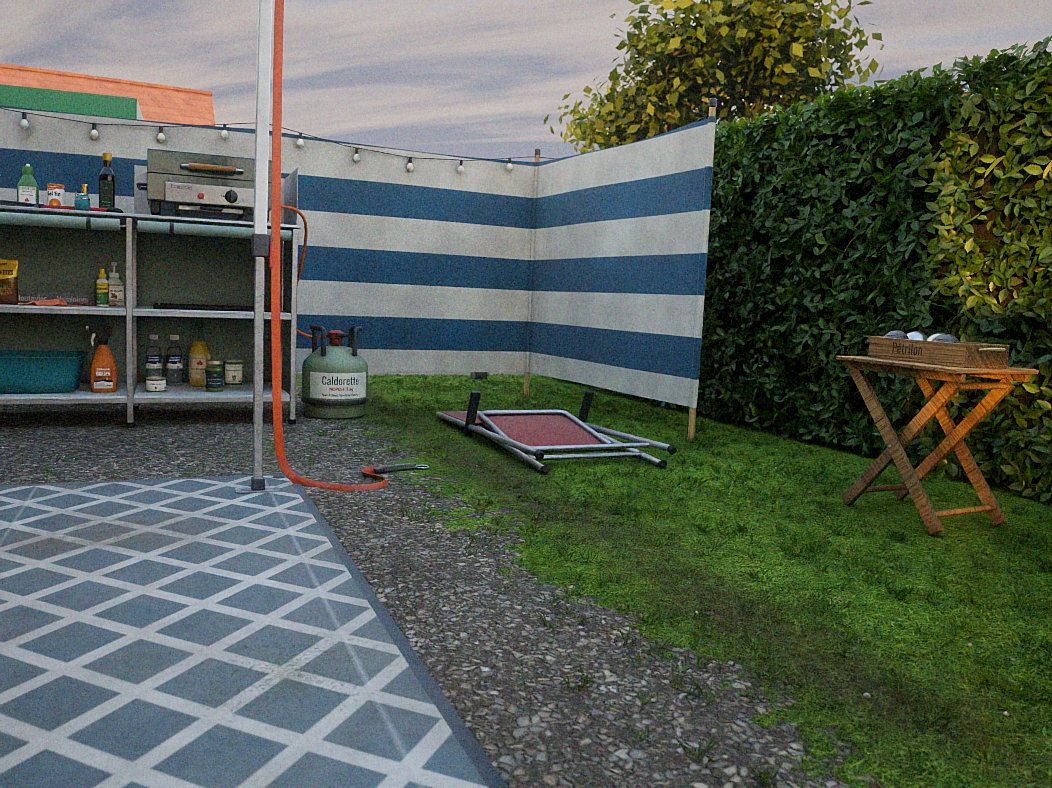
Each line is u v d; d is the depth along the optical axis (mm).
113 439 2695
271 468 2379
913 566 1708
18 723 928
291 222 3302
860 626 1365
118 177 3452
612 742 971
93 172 3411
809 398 3290
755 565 1678
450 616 1340
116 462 2352
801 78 17303
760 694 1108
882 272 2926
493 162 4193
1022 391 2432
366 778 868
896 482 2577
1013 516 2181
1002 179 2478
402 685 1085
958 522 2095
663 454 2897
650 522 1980
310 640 1211
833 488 2393
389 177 3956
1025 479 2406
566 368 4071
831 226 3105
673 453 2639
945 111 2635
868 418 3068
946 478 2674
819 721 1038
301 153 3777
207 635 1207
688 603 1446
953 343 1950
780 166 3388
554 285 4159
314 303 3892
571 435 2984
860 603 1476
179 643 1174
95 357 2965
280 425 2177
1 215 2635
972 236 2604
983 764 941
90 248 3199
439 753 925
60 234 3147
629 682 1131
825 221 3264
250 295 3487
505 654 1205
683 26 17516
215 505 1934
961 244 2587
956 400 2659
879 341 2160
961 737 1004
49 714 953
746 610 1417
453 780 873
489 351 4304
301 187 3799
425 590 1454
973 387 1948
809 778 906
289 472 2199
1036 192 2441
